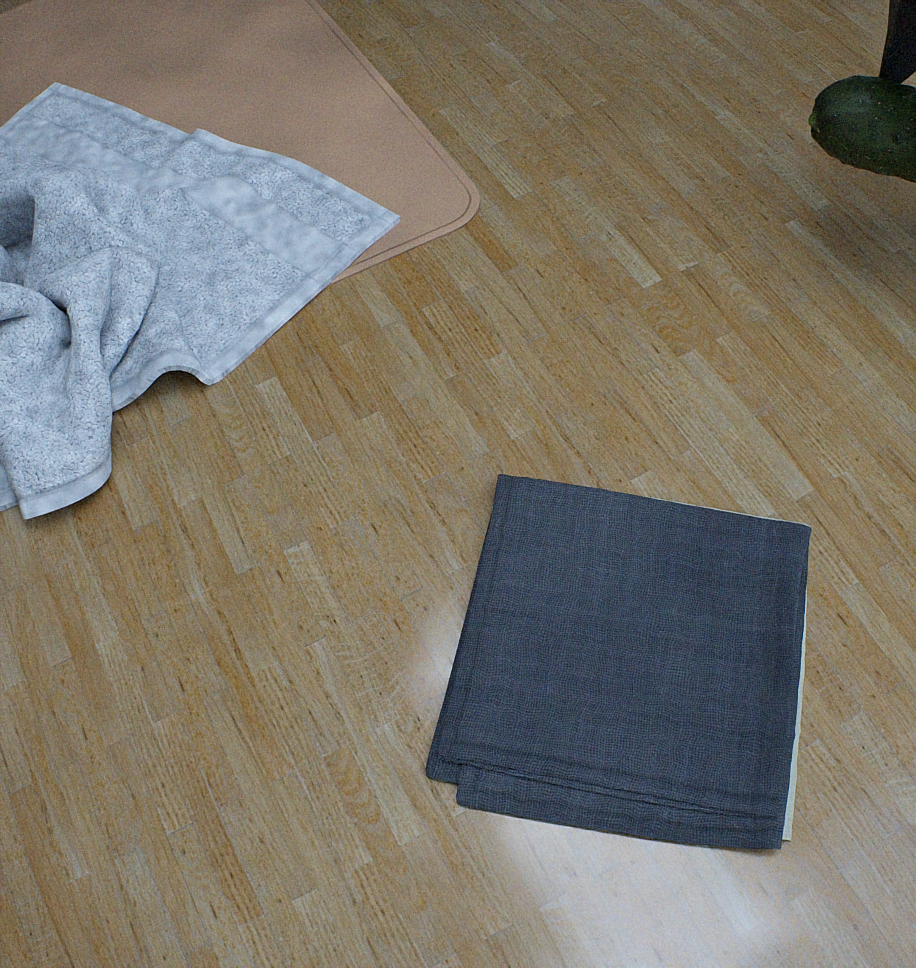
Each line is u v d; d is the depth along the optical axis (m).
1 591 0.481
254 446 0.515
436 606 0.461
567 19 0.694
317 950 0.384
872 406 0.501
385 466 0.503
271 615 0.464
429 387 0.527
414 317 0.553
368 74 0.671
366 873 0.400
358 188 0.609
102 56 0.716
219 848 0.408
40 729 0.441
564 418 0.510
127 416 0.532
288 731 0.434
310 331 0.553
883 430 0.493
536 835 0.403
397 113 0.645
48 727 0.441
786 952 0.370
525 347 0.536
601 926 0.382
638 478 0.489
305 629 0.459
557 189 0.599
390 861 0.402
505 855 0.400
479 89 0.656
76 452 0.487
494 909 0.389
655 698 0.421
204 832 0.412
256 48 0.700
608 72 0.658
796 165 0.598
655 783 0.402
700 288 0.550
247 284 0.567
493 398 0.520
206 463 0.512
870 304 0.536
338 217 0.590
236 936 0.389
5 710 0.447
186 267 0.579
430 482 0.496
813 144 0.608
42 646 0.463
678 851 0.395
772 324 0.533
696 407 0.508
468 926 0.386
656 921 0.381
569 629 0.441
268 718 0.438
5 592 0.480
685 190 0.592
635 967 0.372
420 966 0.378
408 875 0.398
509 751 0.414
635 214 0.583
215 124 0.656
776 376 0.515
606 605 0.446
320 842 0.408
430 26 0.701
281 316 0.553
